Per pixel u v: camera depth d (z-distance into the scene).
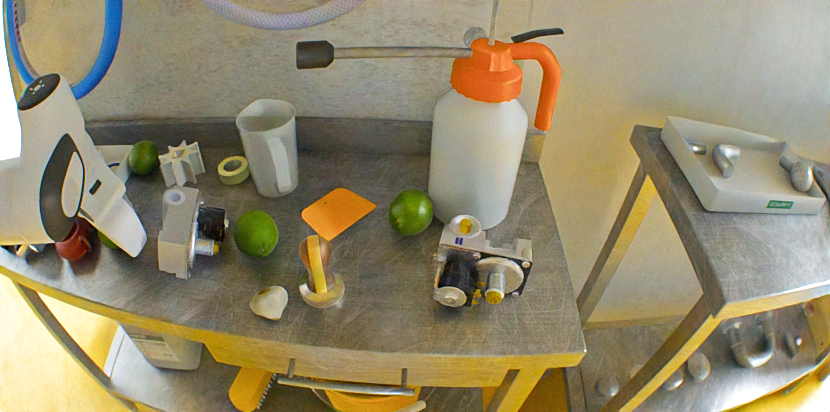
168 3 0.617
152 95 0.744
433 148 0.586
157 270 0.533
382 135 0.740
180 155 0.679
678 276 1.107
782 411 1.012
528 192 0.708
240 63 0.712
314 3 0.644
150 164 0.670
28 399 0.839
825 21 0.522
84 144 0.374
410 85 0.747
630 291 1.144
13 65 0.621
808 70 0.627
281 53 0.703
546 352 0.487
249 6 0.640
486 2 0.643
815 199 0.528
